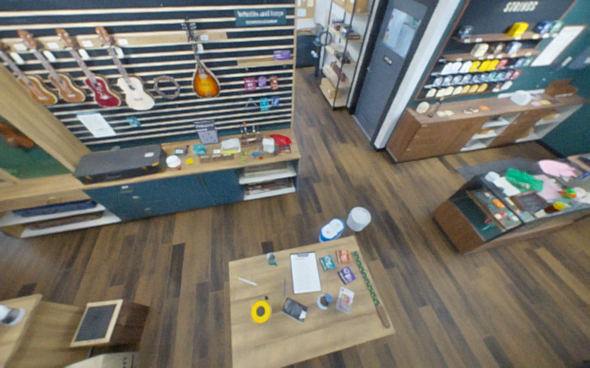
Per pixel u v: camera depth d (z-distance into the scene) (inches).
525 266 100.17
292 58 78.35
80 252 100.34
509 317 86.79
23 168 89.10
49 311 63.45
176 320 83.94
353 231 109.99
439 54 99.32
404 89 113.85
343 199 122.79
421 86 111.71
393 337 81.80
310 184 129.45
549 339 82.35
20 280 92.10
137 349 78.03
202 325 83.07
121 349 77.95
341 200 122.32
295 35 74.86
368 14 129.42
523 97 124.33
